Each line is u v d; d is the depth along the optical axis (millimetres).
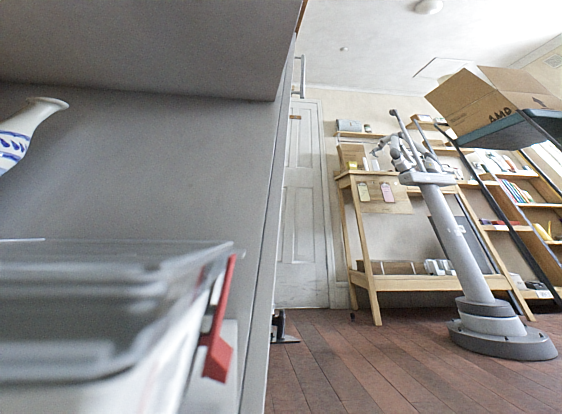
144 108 308
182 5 204
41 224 190
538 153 2646
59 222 192
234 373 98
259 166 259
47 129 263
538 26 2534
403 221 2046
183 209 213
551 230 2143
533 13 2388
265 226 216
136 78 302
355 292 1566
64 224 192
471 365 877
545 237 1972
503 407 664
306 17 2471
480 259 1625
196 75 295
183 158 255
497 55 2949
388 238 1915
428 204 1557
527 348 942
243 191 234
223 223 208
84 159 240
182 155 258
